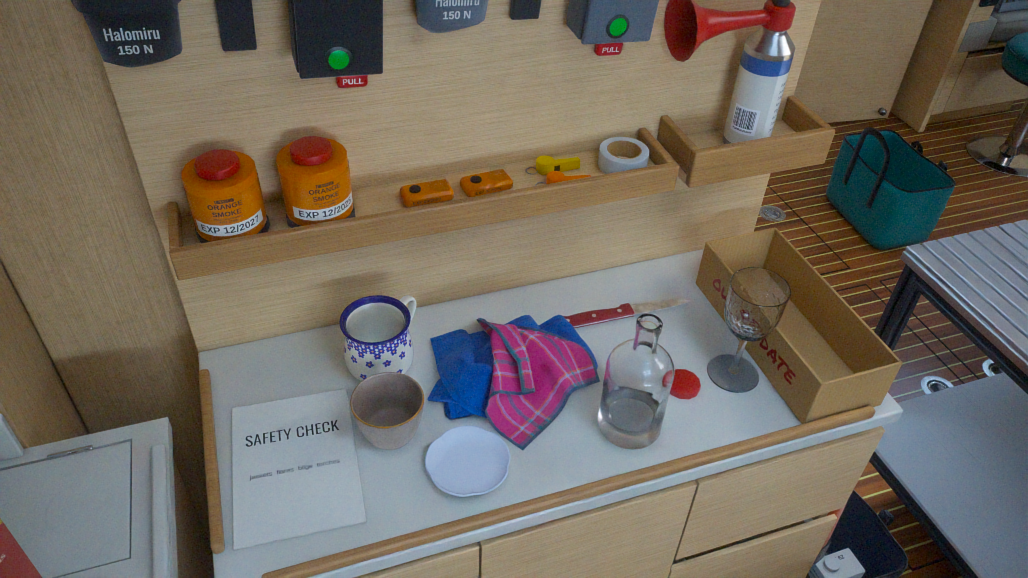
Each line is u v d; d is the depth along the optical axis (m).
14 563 0.748
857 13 3.109
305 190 0.928
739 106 1.100
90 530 0.904
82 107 0.926
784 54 1.038
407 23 0.927
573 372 1.081
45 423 1.067
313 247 0.958
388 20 0.917
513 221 1.173
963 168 3.215
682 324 1.208
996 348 1.498
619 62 1.055
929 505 1.767
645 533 1.104
